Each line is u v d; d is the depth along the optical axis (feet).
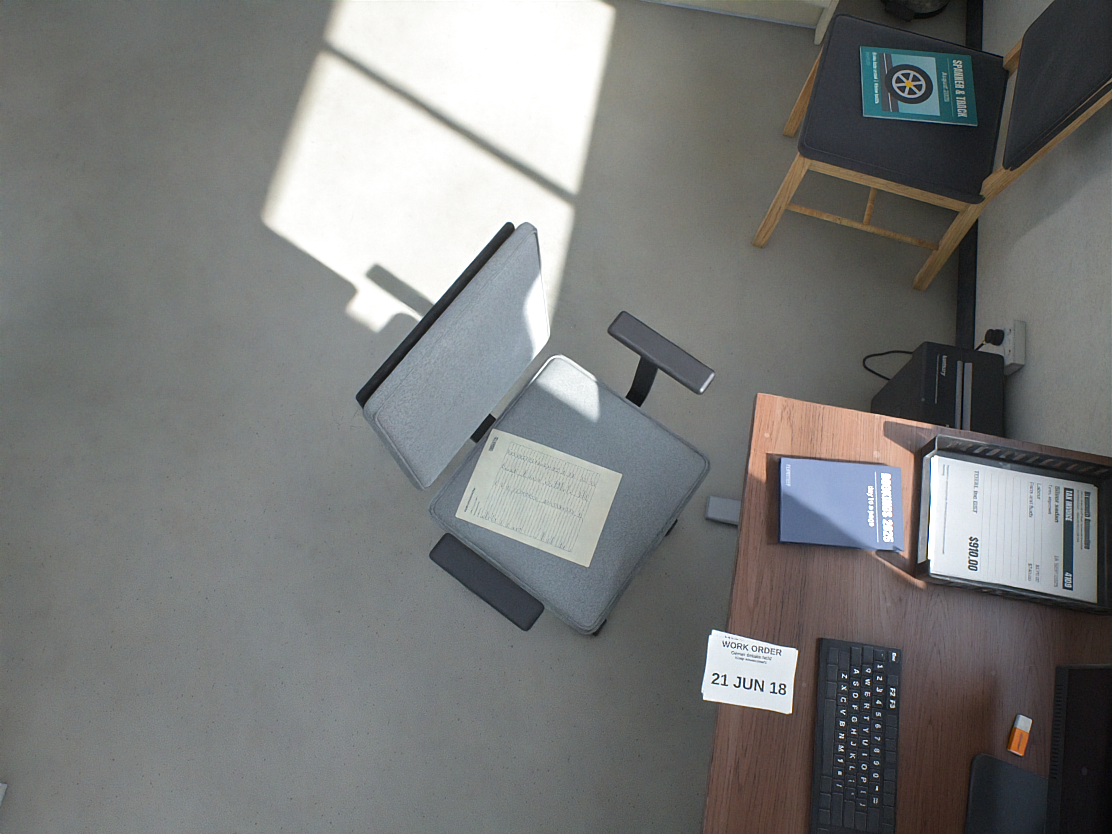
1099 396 5.509
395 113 8.612
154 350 7.780
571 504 5.815
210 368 7.731
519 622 4.918
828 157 6.695
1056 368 6.096
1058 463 5.040
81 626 7.007
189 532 7.261
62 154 8.429
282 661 6.939
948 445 4.972
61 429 7.536
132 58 8.801
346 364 7.756
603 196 8.332
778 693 4.614
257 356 7.772
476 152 8.475
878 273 8.101
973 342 7.530
